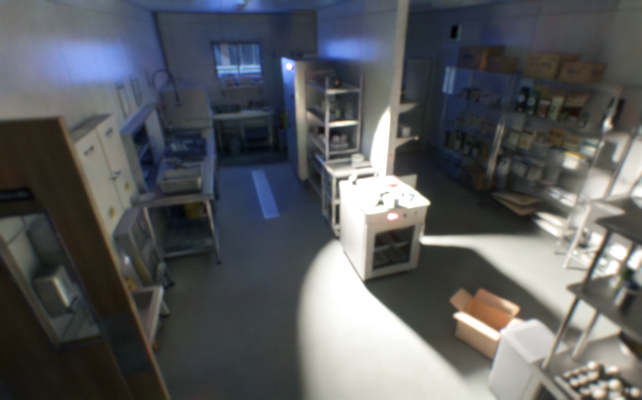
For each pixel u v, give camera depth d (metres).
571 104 3.504
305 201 4.849
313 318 2.849
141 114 3.593
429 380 2.333
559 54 3.362
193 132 5.152
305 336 2.679
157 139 3.985
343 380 2.336
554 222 3.722
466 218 4.375
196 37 6.031
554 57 3.415
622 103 3.092
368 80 3.635
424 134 6.528
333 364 2.450
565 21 3.618
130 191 2.590
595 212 3.037
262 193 5.103
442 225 4.219
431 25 5.836
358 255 3.168
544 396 1.970
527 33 4.076
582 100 3.402
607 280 1.358
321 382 2.324
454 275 3.345
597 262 1.235
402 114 6.279
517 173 4.288
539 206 4.263
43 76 1.783
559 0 3.647
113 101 2.858
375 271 3.149
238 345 2.605
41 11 1.864
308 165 5.065
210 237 3.461
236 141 6.779
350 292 3.133
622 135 3.251
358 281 3.272
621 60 3.169
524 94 3.841
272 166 6.147
